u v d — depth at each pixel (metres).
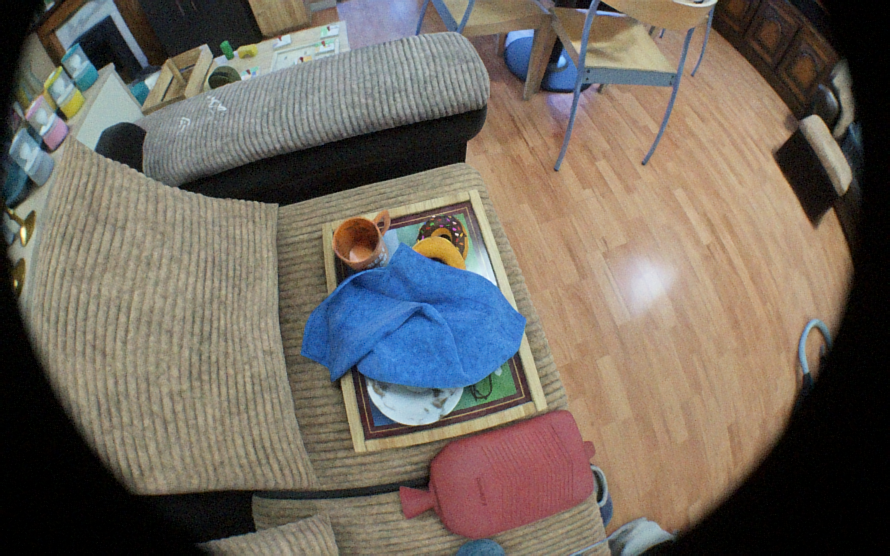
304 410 0.470
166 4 1.394
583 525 0.325
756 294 0.903
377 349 0.423
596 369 0.858
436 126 0.670
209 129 0.568
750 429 0.593
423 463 0.425
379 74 0.620
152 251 0.366
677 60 1.767
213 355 0.348
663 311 0.935
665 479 0.595
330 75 0.629
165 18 1.461
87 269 0.269
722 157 1.303
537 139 1.377
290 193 0.777
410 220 0.626
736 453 0.555
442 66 0.632
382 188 0.730
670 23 0.738
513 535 0.332
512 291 0.590
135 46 1.735
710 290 0.951
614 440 0.719
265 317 0.451
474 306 0.478
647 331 0.905
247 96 0.608
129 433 0.199
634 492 0.596
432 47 0.658
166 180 0.556
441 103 0.623
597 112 1.469
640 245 1.082
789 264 0.940
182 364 0.312
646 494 0.580
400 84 0.610
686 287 0.972
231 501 0.362
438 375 0.406
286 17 1.838
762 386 0.681
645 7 0.715
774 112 1.527
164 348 0.302
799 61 1.322
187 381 0.302
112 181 0.365
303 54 0.950
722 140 1.368
